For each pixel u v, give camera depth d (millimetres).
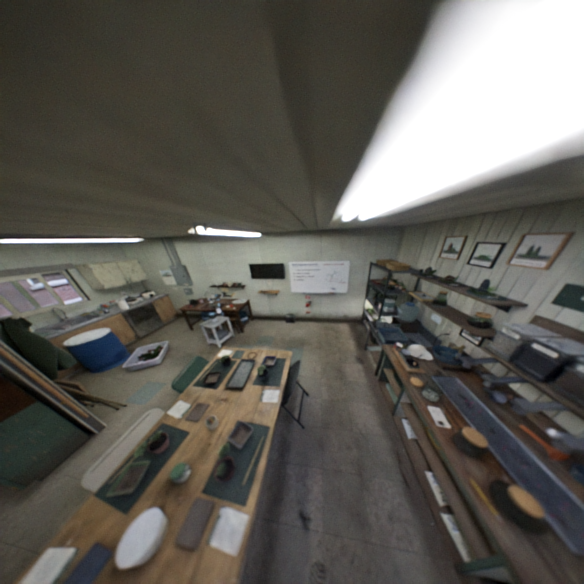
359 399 1843
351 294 3219
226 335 2995
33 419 1250
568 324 858
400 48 134
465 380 1268
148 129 216
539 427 950
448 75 101
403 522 1041
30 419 1237
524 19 88
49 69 139
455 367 1348
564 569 549
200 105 181
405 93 176
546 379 814
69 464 1383
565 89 138
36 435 1263
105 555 662
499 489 724
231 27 117
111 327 2781
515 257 1082
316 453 1393
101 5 104
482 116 124
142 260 3489
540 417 946
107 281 2947
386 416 1658
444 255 1695
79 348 2168
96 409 1845
